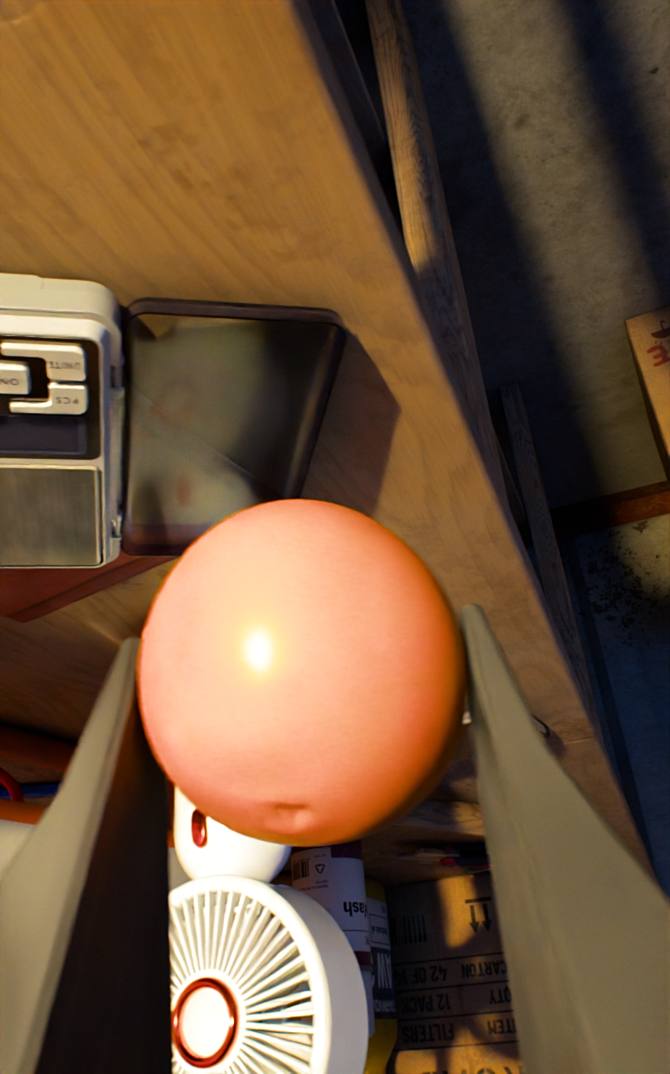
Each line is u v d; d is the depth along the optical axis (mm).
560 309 1549
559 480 2029
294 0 169
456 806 697
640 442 1919
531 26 1111
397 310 239
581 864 99
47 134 187
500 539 353
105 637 408
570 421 1836
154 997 129
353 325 243
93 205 204
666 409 1467
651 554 2052
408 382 265
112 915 115
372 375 262
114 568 347
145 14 167
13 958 99
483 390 800
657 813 1796
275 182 201
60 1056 97
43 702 475
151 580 363
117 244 214
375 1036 920
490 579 383
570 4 1090
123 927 118
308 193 205
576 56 1149
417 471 307
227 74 179
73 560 299
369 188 206
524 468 1617
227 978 320
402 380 264
